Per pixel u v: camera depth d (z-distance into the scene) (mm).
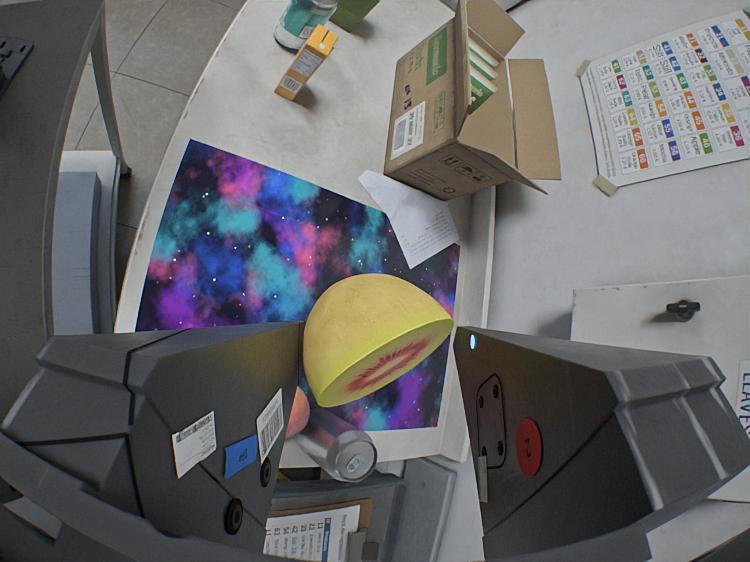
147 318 329
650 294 311
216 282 382
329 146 491
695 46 314
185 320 355
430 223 601
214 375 52
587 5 513
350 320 103
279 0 449
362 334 99
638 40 414
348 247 496
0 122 227
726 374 213
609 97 465
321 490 449
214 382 52
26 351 255
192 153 370
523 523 50
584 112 512
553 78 582
